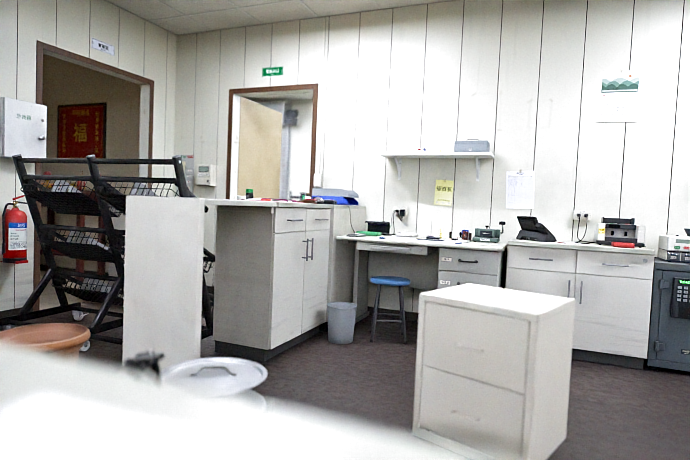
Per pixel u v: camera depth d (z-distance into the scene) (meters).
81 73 5.562
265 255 2.855
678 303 2.949
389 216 4.152
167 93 4.935
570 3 3.562
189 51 4.946
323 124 4.374
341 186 4.321
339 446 0.439
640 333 3.016
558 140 3.617
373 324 3.406
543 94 3.649
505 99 3.757
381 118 4.157
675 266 2.968
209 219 4.902
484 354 1.824
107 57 4.242
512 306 1.815
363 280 4.010
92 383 0.561
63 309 3.509
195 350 2.191
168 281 2.237
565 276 3.175
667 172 3.352
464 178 3.895
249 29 4.657
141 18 4.567
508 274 3.315
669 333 2.993
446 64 3.928
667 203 3.357
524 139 3.710
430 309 1.979
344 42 4.273
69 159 2.964
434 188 3.993
